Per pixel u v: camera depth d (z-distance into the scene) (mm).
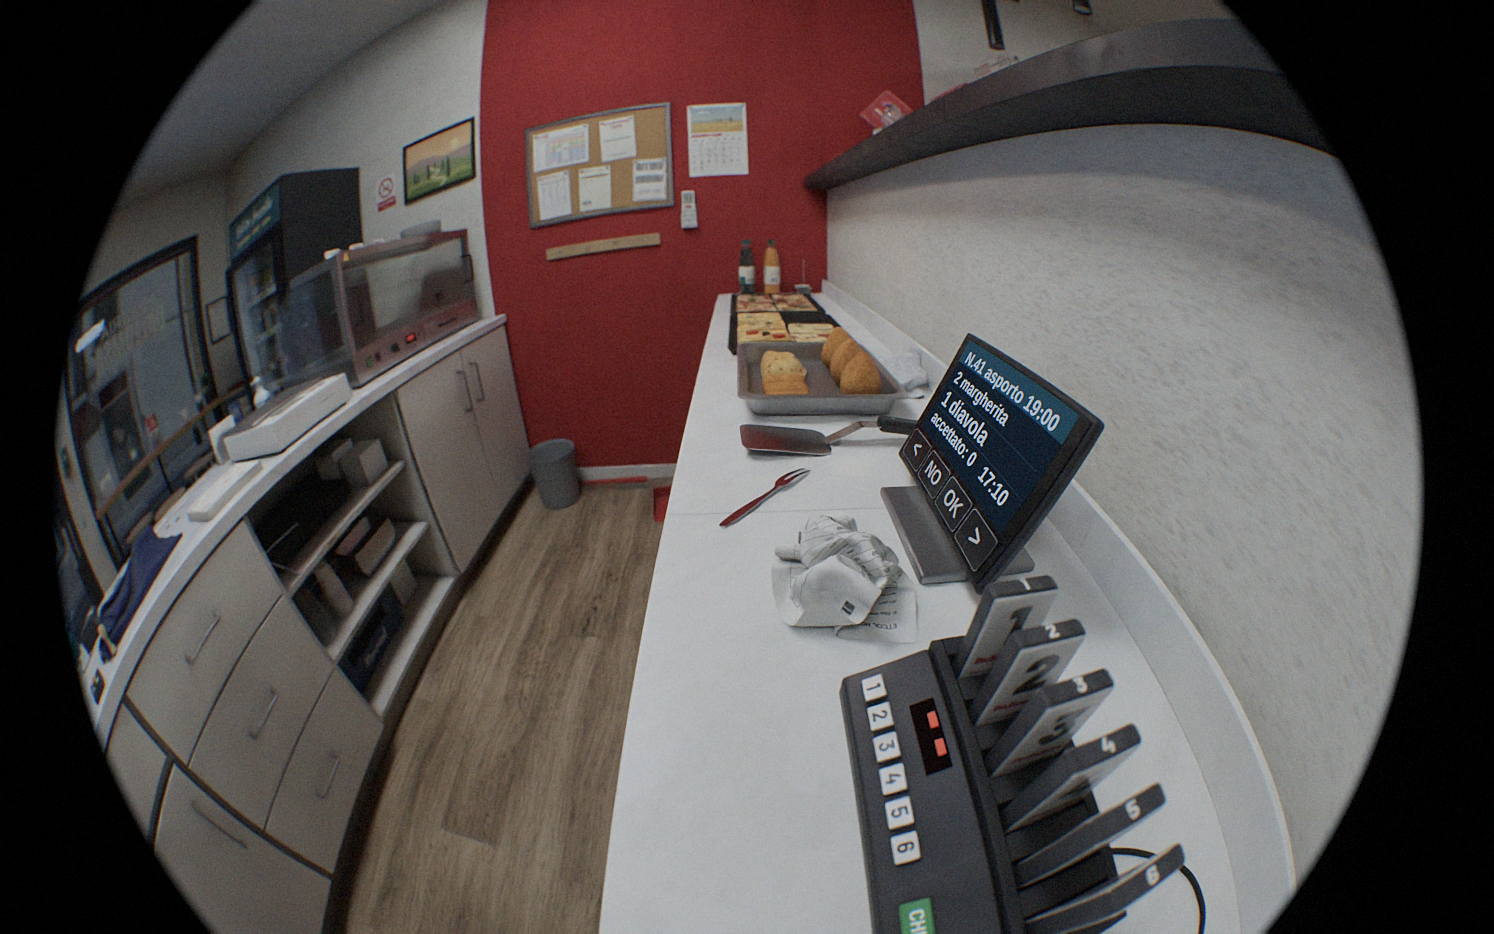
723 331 1214
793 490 526
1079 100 210
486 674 1306
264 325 1254
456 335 1569
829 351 856
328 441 1220
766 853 204
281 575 753
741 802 234
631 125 1456
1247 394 171
